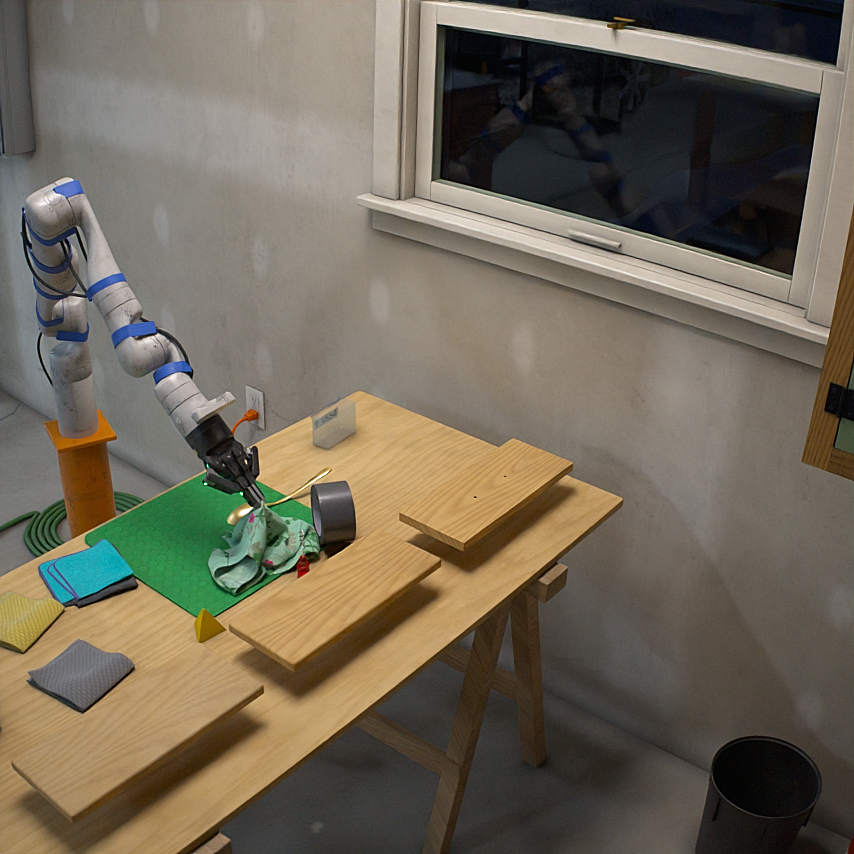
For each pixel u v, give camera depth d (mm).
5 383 3990
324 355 2746
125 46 2810
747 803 2252
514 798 2360
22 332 3753
